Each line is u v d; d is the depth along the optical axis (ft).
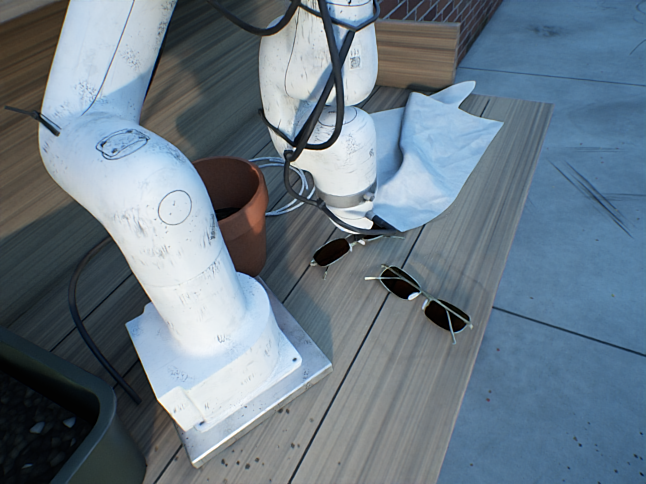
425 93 3.010
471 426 3.722
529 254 5.028
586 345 4.128
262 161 2.632
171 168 0.963
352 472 1.317
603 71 7.974
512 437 3.617
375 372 1.546
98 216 1.001
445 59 2.810
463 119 2.675
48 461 1.206
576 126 6.791
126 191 0.925
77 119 1.086
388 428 1.399
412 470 1.300
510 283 4.763
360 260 1.946
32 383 1.529
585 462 3.414
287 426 1.443
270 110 1.507
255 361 1.386
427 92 3.017
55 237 1.993
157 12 1.194
